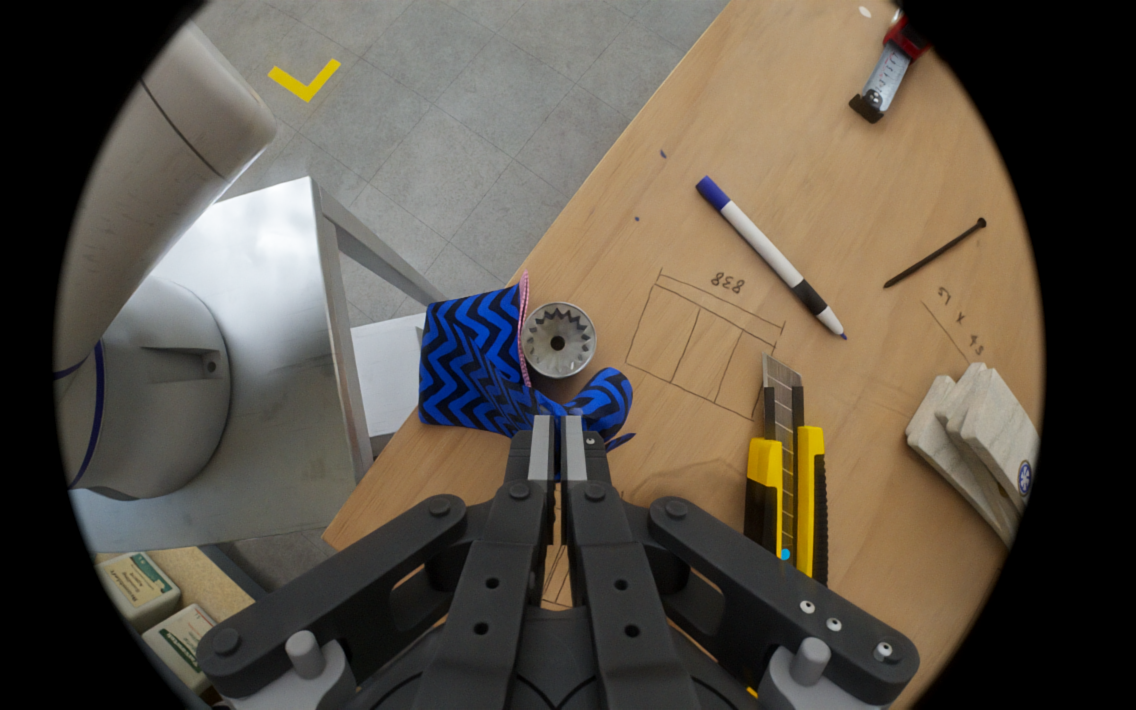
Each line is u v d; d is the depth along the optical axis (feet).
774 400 0.838
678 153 0.913
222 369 1.103
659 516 0.314
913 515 0.873
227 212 1.162
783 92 0.922
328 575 0.261
